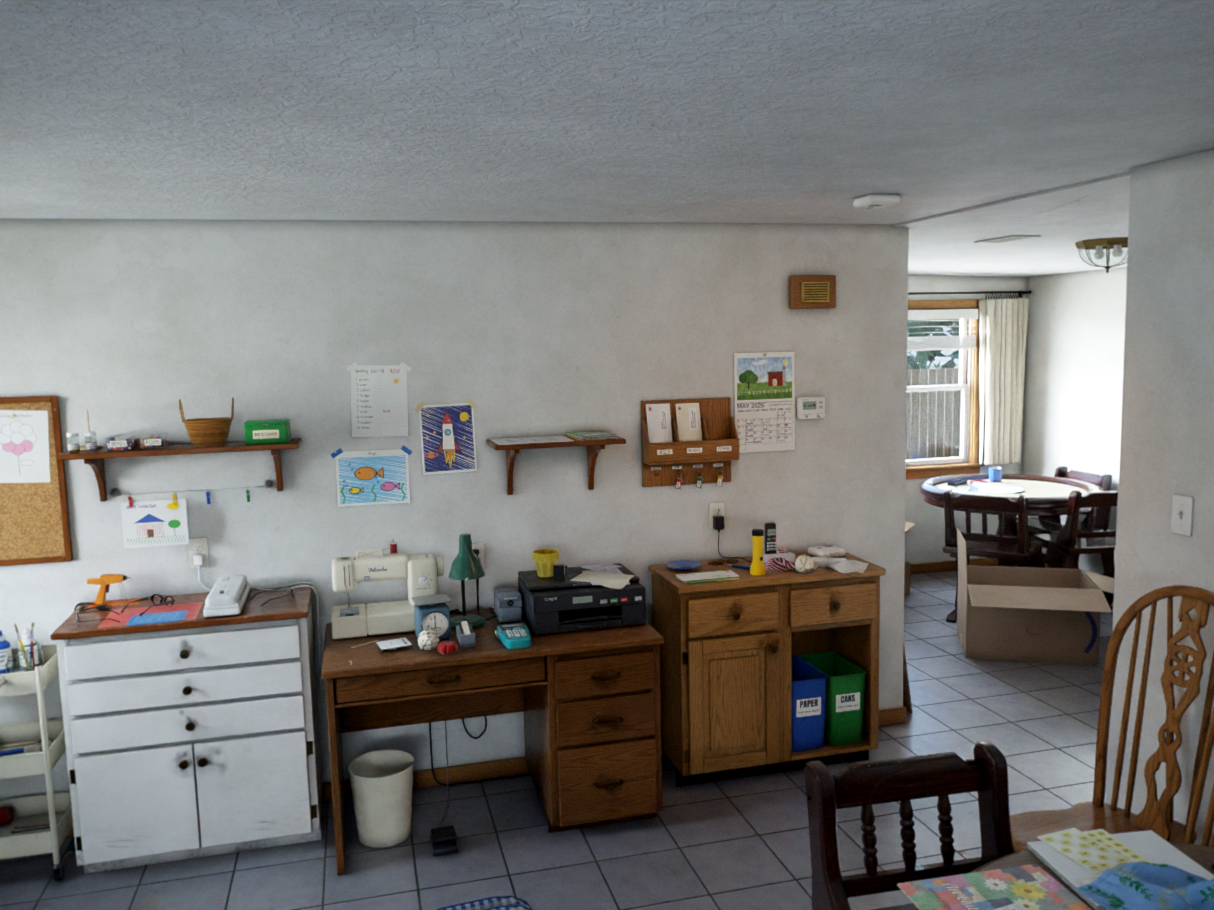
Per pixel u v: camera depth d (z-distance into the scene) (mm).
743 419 4180
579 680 3470
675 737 3937
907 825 2249
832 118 2144
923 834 3533
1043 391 7220
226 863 3449
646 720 3552
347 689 3288
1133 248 2920
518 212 3567
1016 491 6488
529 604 3636
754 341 4160
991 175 2981
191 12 1374
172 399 3606
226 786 3399
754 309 4144
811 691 4005
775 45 1596
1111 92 1969
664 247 4015
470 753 4044
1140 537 2953
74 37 1470
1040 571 5727
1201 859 1940
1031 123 2246
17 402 3463
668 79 1789
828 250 4200
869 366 4310
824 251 4196
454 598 3955
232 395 3657
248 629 3363
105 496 3566
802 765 4088
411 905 3163
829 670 4337
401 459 3840
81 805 3285
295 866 3418
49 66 1615
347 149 2354
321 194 3037
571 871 3343
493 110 1995
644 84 1820
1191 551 2774
